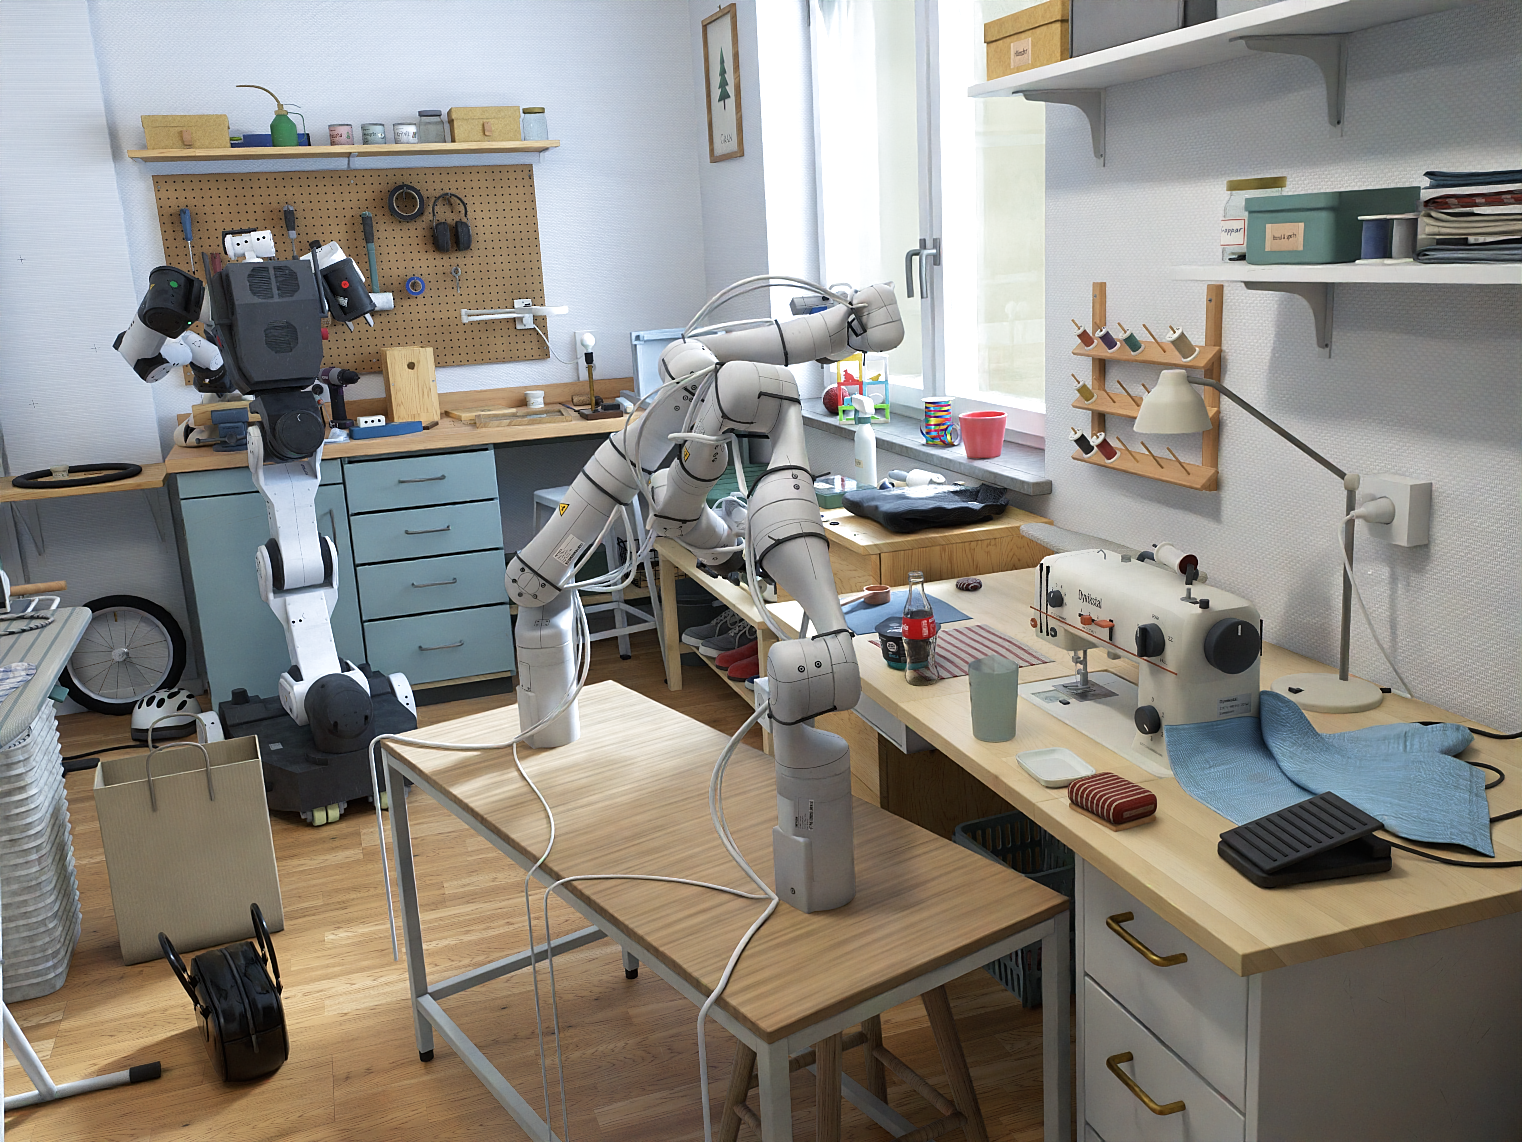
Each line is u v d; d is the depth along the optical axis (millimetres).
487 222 4680
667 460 5081
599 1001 2638
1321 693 1901
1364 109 1893
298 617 3713
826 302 2369
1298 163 2024
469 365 4785
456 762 2215
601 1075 2405
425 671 4338
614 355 4937
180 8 4291
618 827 1933
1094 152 2491
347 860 3319
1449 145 1766
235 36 4353
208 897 2910
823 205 4227
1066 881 2492
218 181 4398
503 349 4784
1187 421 1910
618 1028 2544
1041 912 1638
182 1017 2675
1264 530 2194
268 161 4455
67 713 4544
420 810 3591
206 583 4077
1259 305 2141
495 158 4670
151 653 4598
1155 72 2257
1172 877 1435
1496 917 1389
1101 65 2100
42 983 2776
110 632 4544
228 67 4365
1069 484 2742
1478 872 1416
